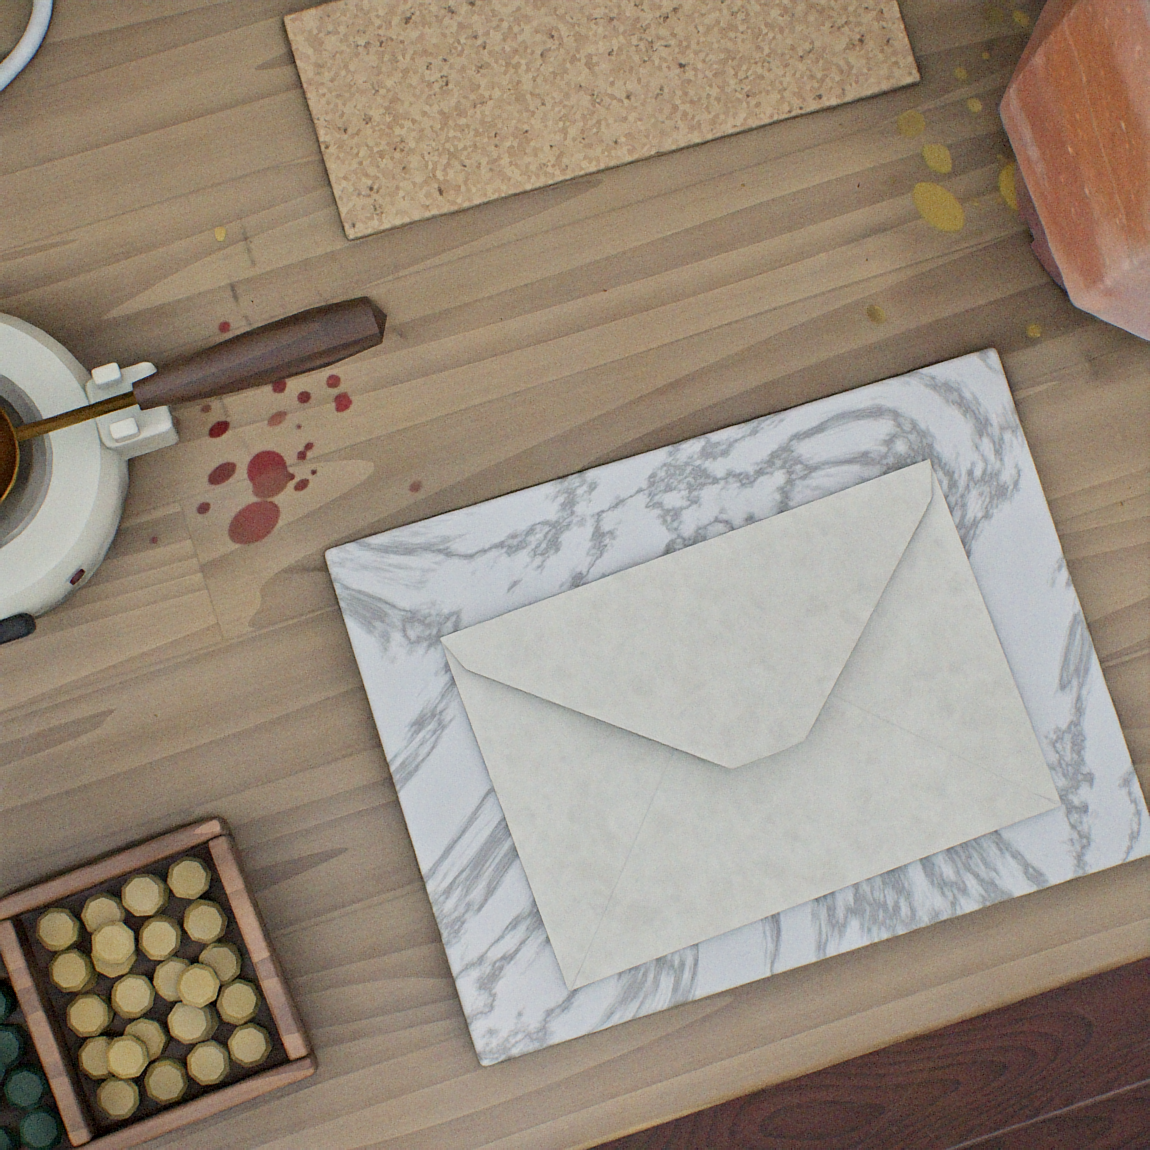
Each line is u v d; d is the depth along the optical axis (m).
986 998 0.907
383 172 0.922
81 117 0.924
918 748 0.900
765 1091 1.744
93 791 0.902
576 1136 0.897
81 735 0.903
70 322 0.917
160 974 0.879
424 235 0.925
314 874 0.902
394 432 0.918
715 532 0.907
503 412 0.920
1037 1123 1.749
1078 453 0.927
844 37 0.933
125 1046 0.870
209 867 0.895
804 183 0.932
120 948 0.873
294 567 0.912
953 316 0.930
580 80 0.928
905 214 0.933
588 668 0.895
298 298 0.921
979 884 0.899
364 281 0.923
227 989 0.879
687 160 0.932
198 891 0.882
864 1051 0.905
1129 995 1.760
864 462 0.912
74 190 0.922
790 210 0.931
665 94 0.928
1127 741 0.918
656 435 0.922
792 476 0.910
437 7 0.928
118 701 0.905
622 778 0.895
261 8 0.931
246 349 0.861
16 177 0.921
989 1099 1.749
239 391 0.917
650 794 0.895
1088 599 0.922
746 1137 1.740
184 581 0.910
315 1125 0.894
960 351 0.929
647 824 0.894
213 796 0.903
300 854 0.903
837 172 0.933
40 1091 0.873
